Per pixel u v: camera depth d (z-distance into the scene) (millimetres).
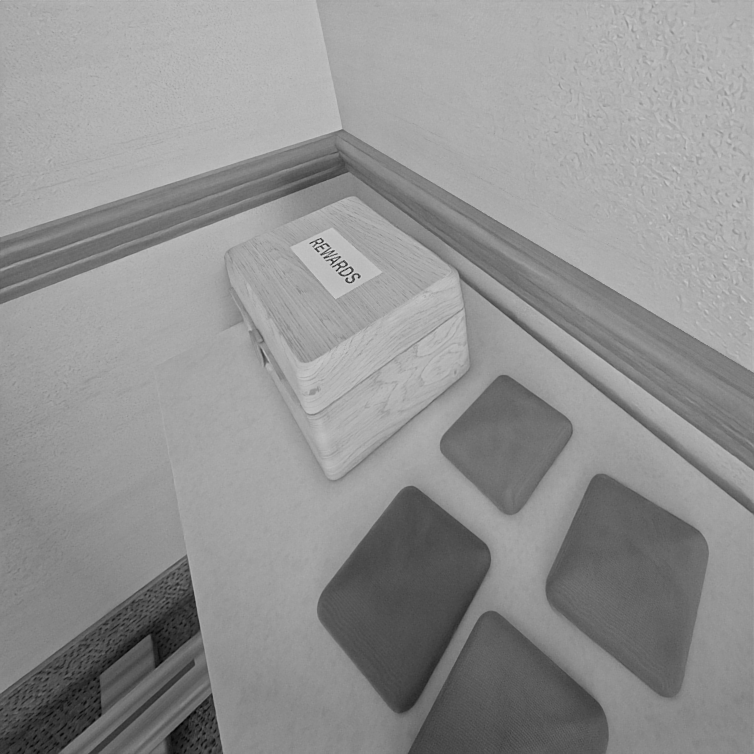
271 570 405
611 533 393
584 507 419
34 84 686
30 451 766
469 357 578
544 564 395
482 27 549
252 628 370
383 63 778
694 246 408
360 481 468
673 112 387
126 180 782
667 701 320
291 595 388
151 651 891
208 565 411
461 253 732
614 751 302
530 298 604
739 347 401
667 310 452
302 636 364
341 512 443
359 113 922
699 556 382
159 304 851
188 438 523
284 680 342
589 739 297
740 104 343
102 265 776
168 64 790
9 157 683
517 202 593
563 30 454
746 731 306
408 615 355
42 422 769
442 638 349
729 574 381
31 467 771
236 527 437
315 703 331
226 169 864
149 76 776
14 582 786
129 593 913
